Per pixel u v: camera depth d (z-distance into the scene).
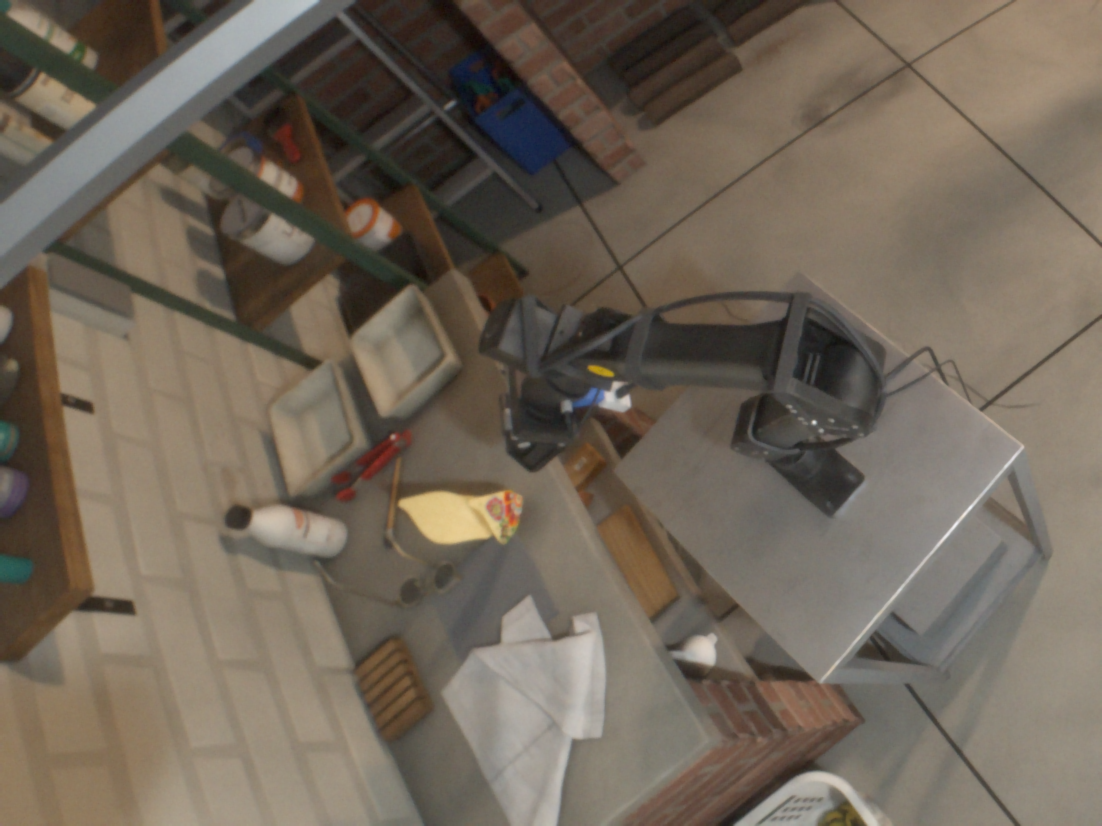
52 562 0.568
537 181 2.284
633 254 2.165
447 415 1.091
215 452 0.959
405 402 1.063
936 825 1.662
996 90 2.274
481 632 0.982
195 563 0.820
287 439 1.066
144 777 0.610
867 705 1.750
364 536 1.036
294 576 0.970
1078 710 1.728
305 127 1.311
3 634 0.547
